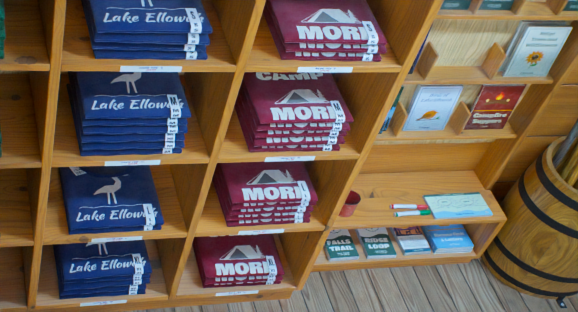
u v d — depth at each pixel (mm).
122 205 2723
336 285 3329
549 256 3264
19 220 2683
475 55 2930
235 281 3058
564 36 2881
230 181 2762
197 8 2196
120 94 2372
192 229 2746
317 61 2316
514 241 3331
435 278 3440
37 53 2142
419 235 3448
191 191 2700
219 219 2822
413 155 3308
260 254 3107
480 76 2931
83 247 2926
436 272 3462
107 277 2902
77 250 2914
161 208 2813
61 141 2447
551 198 3145
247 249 3112
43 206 2520
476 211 3275
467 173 3432
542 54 2917
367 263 3344
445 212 3243
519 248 3324
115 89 2381
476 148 3350
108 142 2407
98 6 2135
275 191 2756
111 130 2367
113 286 2949
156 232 2740
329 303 3264
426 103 3018
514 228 3312
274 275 3089
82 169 2794
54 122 2271
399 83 2412
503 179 3545
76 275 2852
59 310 3001
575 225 3137
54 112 2244
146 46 2167
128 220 2691
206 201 2867
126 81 2409
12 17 2220
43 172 2410
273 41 2343
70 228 2676
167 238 3013
